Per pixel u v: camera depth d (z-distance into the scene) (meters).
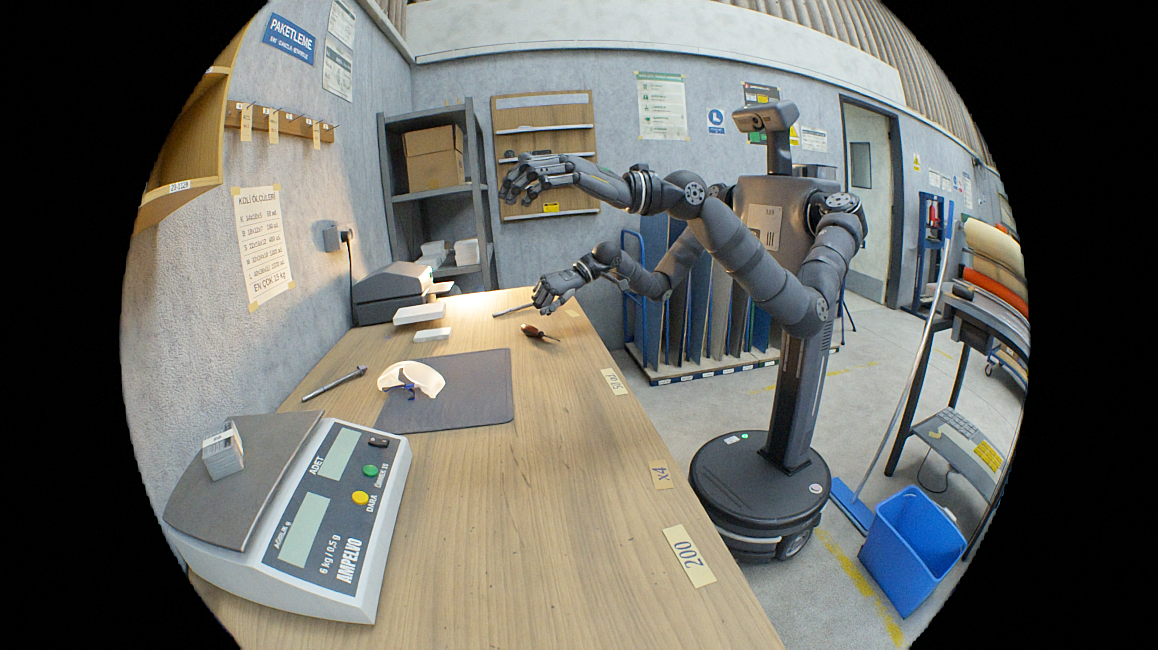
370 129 1.485
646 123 2.543
